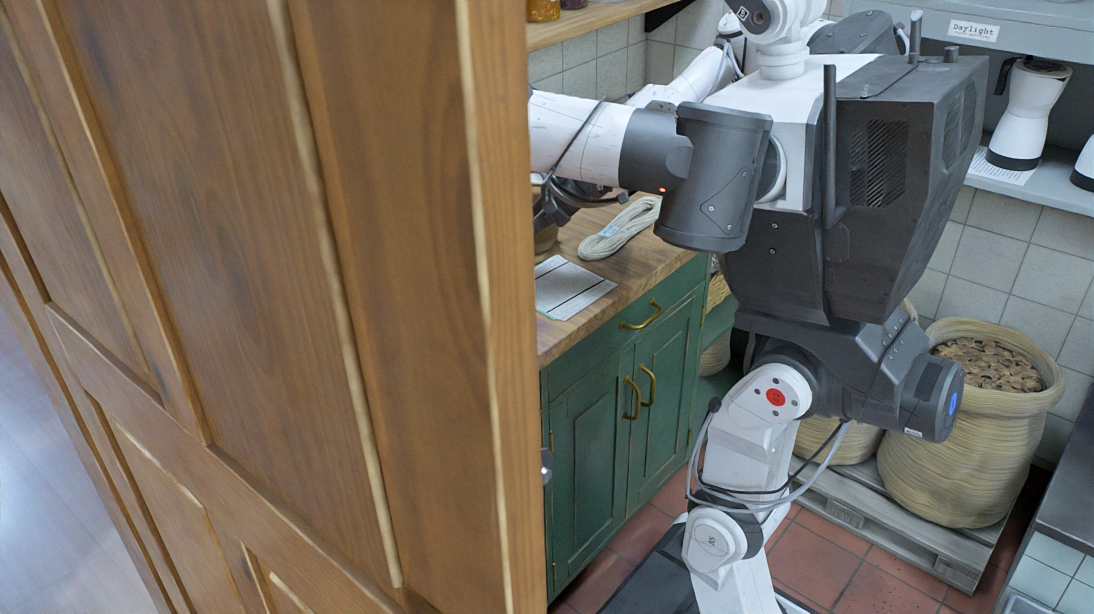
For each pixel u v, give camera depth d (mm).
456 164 343
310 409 610
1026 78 1536
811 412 1088
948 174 859
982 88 899
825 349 1027
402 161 369
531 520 495
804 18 926
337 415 578
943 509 1926
